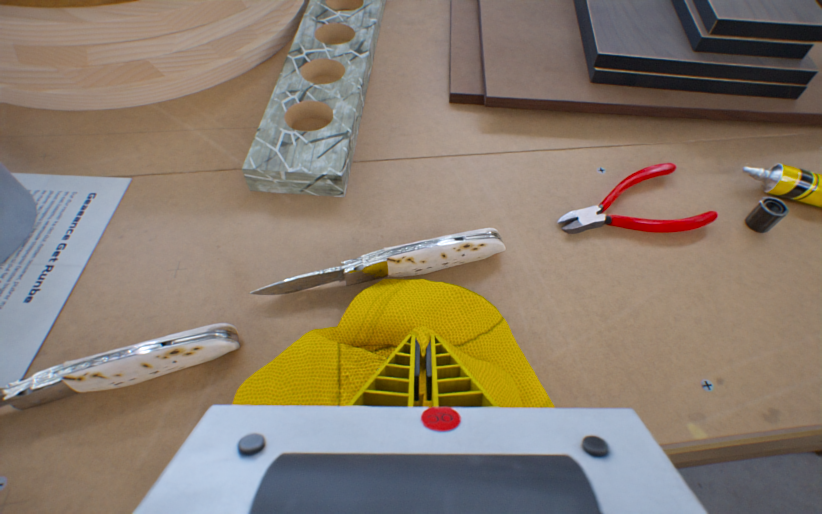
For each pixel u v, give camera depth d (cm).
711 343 30.9
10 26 36.4
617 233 36.1
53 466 24.9
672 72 42.1
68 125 40.3
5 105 41.3
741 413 28.3
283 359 26.7
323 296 31.6
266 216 35.5
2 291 30.6
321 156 36.0
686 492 9.9
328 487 7.8
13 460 25.0
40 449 25.3
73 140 39.2
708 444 29.9
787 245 36.2
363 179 38.2
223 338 27.7
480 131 42.4
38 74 39.1
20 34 36.9
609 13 45.4
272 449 10.8
